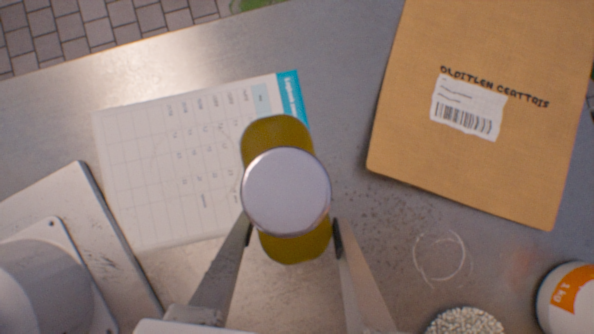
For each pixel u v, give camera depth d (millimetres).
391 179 326
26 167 314
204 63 323
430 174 305
